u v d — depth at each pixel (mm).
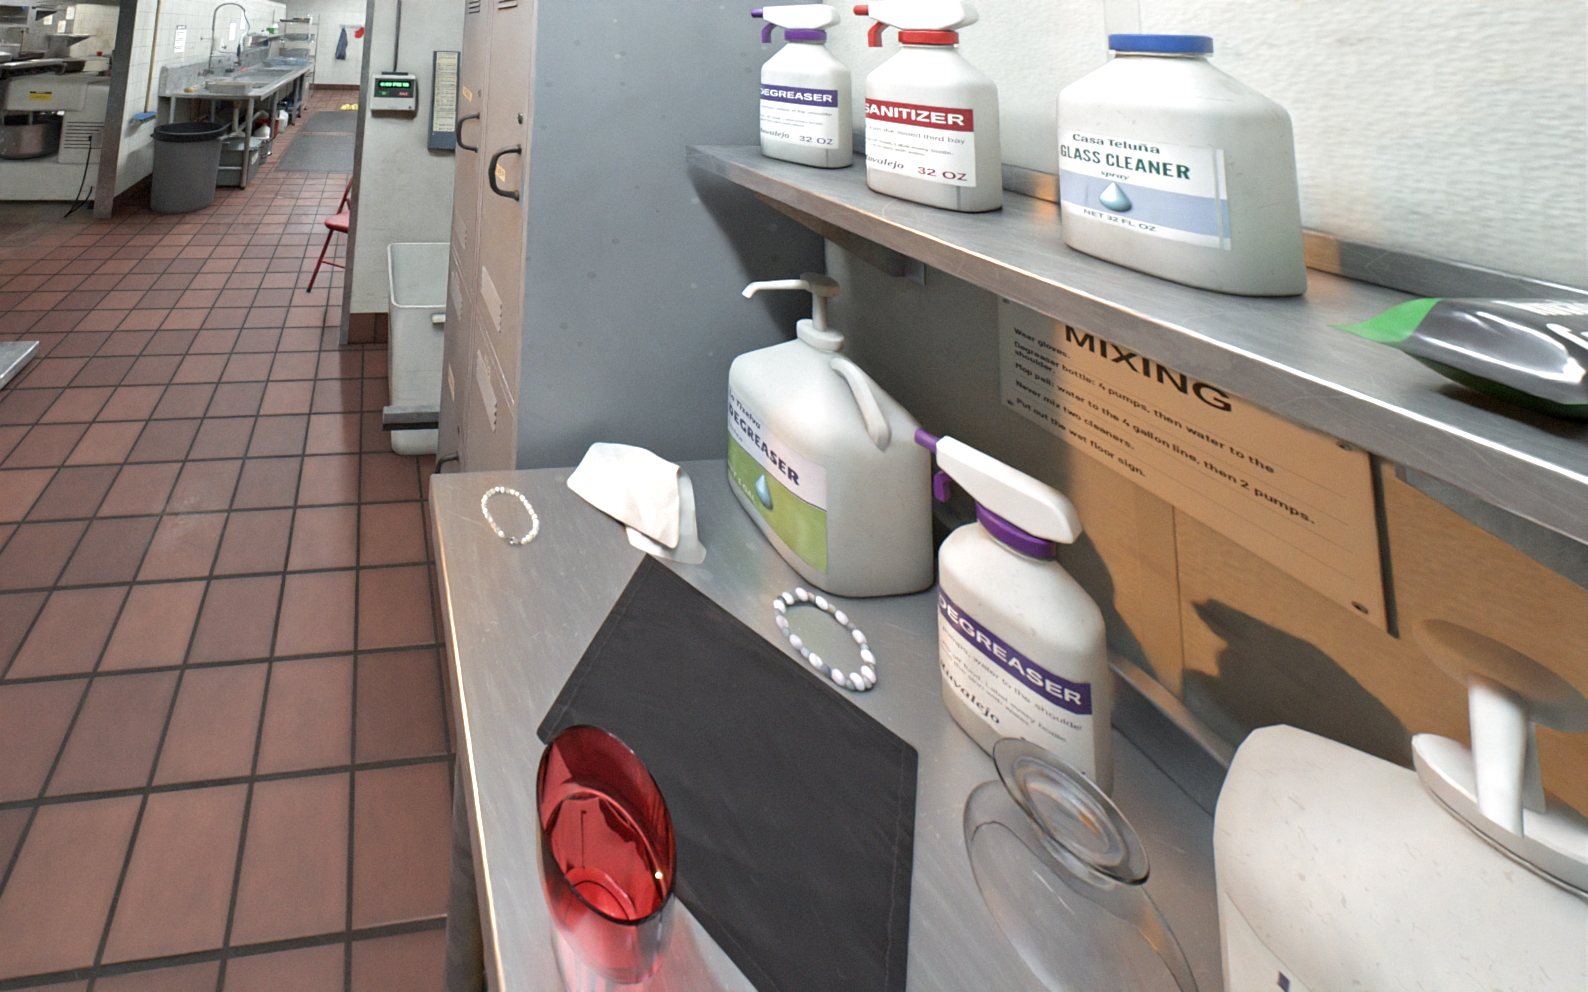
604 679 448
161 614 1068
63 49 7723
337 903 725
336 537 1243
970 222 442
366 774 851
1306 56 387
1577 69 300
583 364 715
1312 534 367
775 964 313
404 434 1487
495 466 778
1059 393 503
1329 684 359
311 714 922
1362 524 350
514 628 485
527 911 329
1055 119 525
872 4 563
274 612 1080
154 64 3646
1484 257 321
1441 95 338
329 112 7303
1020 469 530
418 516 1305
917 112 494
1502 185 317
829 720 427
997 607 414
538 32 751
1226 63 423
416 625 1066
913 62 513
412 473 1430
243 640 1029
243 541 1225
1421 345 239
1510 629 306
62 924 699
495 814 369
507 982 304
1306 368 249
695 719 424
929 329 623
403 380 1491
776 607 507
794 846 359
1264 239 324
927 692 449
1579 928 222
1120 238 361
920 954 319
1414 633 265
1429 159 340
